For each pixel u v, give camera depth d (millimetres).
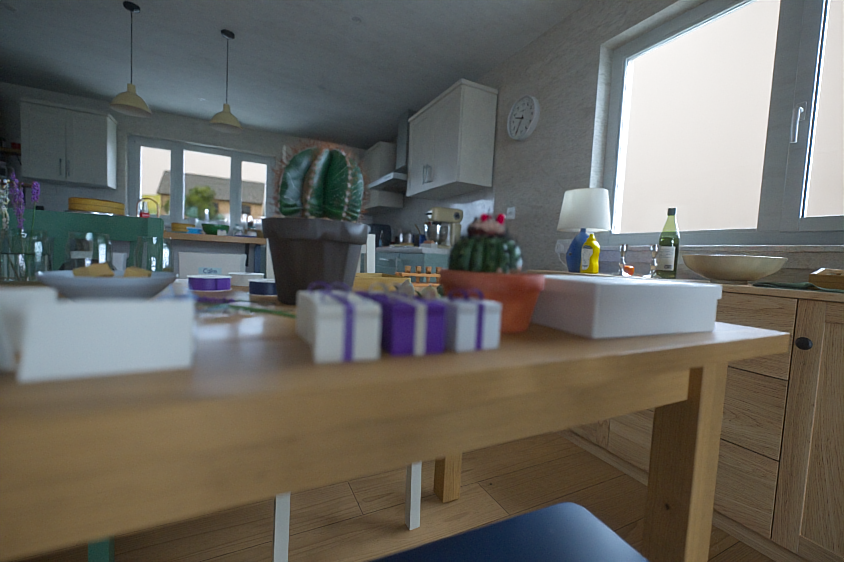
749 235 1539
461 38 2576
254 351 314
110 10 2462
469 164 2811
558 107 2340
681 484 579
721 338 489
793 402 1014
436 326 336
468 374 292
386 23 2451
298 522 1124
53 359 234
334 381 251
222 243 2497
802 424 997
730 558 1068
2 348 239
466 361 317
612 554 486
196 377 245
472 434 386
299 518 1141
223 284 736
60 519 238
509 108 2770
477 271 451
